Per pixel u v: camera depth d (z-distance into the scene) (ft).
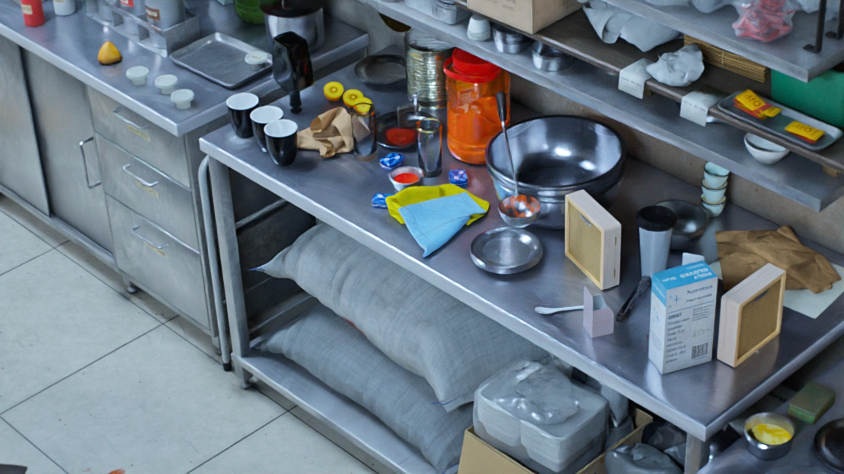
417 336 14.388
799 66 11.079
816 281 12.739
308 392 15.723
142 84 15.739
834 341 13.612
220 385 16.499
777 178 11.670
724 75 12.302
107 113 16.233
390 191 14.095
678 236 13.069
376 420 15.365
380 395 15.071
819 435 11.690
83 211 17.770
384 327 14.665
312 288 15.383
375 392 15.107
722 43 11.485
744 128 11.757
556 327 12.510
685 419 11.661
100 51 16.024
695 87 12.175
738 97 11.811
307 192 14.128
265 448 15.723
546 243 13.398
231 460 15.603
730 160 11.894
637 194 13.924
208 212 15.630
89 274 18.104
